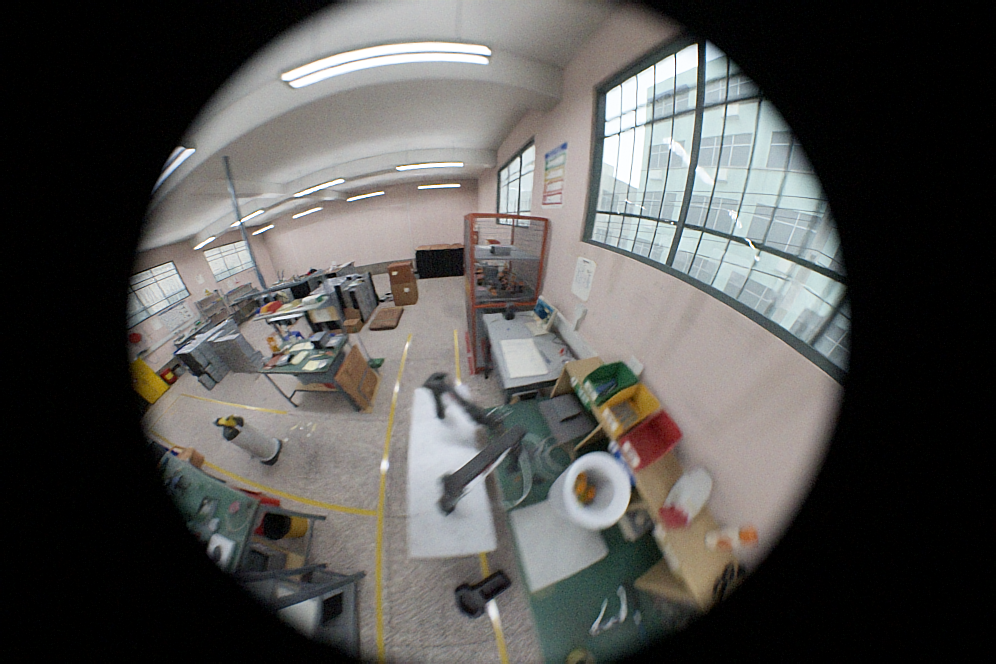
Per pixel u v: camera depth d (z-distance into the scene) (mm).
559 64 495
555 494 510
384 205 4869
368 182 3665
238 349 1384
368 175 2416
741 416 230
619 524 432
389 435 1511
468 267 1910
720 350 338
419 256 5089
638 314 738
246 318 3117
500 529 882
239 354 1440
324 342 1505
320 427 1386
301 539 451
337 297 2831
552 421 982
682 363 500
